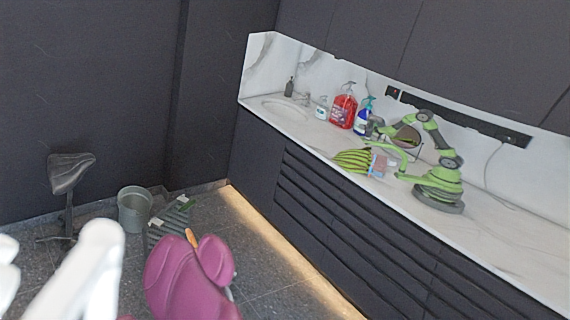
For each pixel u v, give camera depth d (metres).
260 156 3.517
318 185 2.989
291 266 3.203
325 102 3.342
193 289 1.887
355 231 2.807
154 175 3.786
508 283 2.245
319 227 3.029
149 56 3.291
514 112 2.246
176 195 3.806
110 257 0.771
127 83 3.304
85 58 3.077
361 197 2.694
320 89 3.588
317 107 3.393
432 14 2.440
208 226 3.539
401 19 2.580
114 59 3.176
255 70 3.615
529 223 2.520
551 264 2.303
